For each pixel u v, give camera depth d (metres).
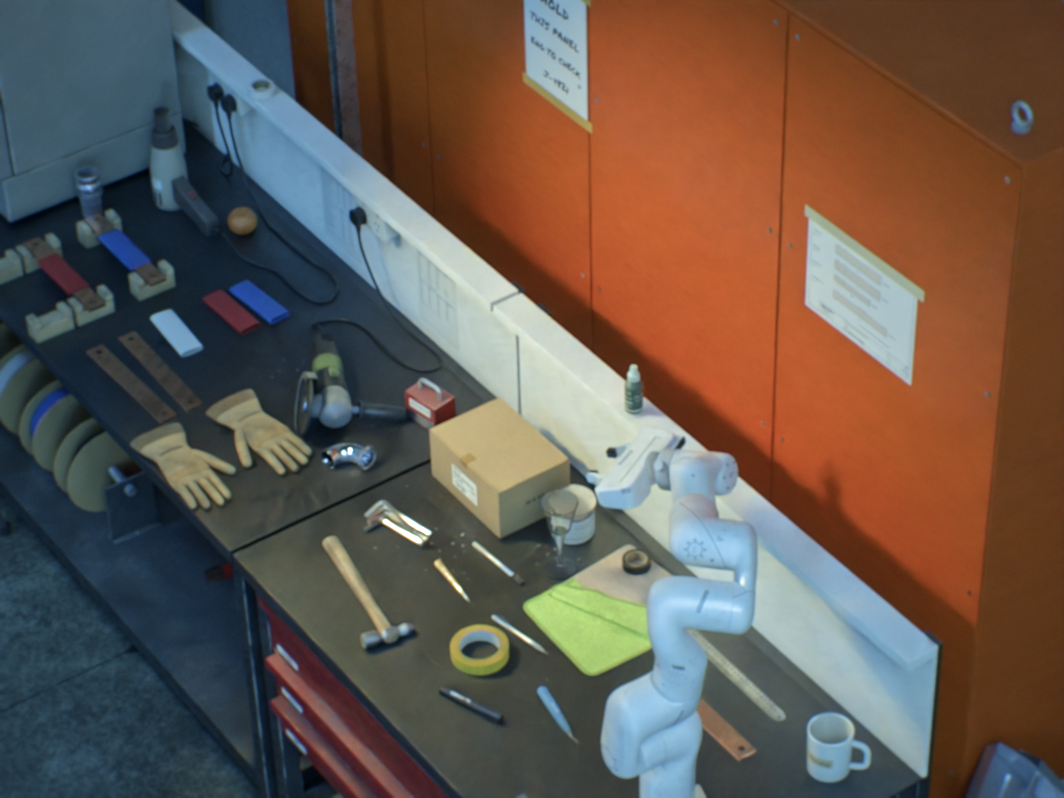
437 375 6.280
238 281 6.548
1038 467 5.335
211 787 6.609
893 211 5.196
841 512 5.740
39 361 7.090
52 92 6.587
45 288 6.544
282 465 6.041
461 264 6.038
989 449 5.236
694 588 4.866
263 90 6.510
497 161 6.361
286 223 6.711
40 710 6.805
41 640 6.982
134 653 6.942
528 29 6.023
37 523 7.005
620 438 5.827
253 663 6.117
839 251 5.387
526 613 5.716
